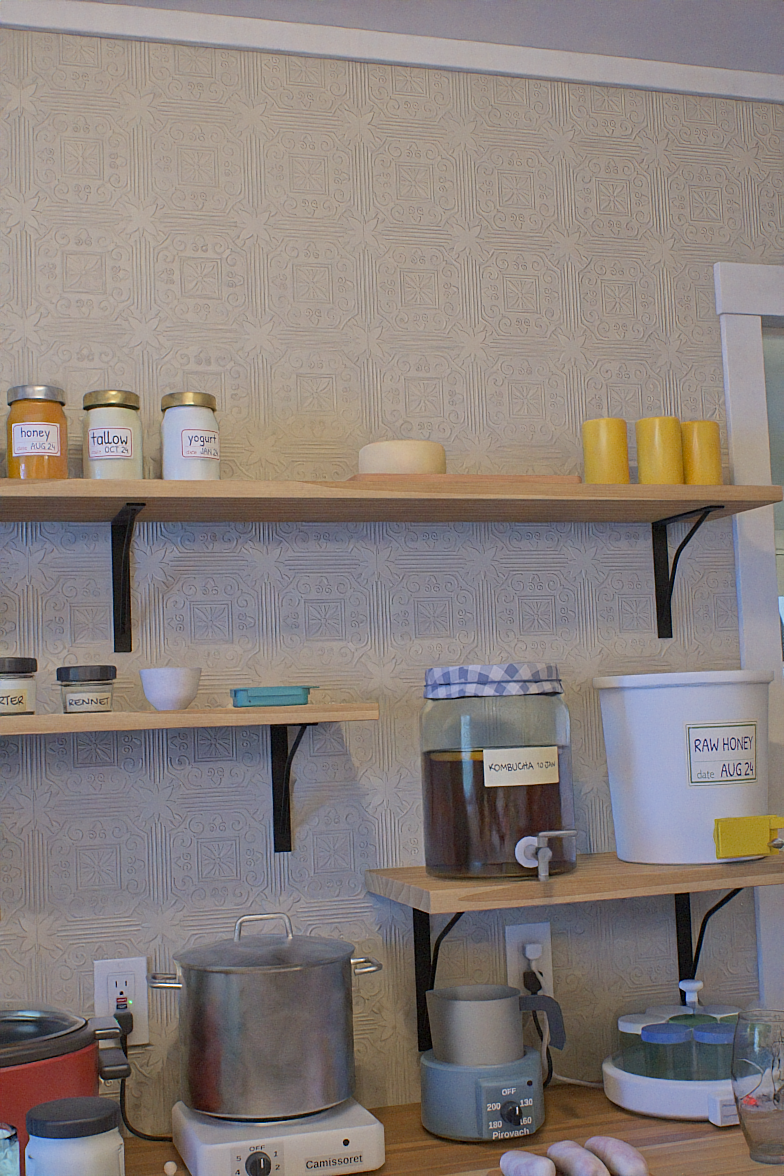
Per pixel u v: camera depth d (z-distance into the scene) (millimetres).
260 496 1798
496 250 2165
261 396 2038
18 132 1970
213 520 1984
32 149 1974
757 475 2246
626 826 1967
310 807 2007
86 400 1840
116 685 1944
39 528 1932
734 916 2184
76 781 1918
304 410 2055
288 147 2082
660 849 1923
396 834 2040
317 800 2011
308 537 2040
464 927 2057
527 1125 1786
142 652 1958
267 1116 1688
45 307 1960
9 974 1871
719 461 2101
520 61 2184
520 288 2171
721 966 2170
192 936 1944
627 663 2168
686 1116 1844
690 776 1908
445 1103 1811
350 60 2117
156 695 1815
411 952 2031
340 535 2054
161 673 1808
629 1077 1896
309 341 2066
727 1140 1774
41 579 1927
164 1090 1915
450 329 2131
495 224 2168
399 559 2077
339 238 2093
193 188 2036
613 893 1819
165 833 1946
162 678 1809
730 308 2254
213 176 2046
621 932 2126
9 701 1746
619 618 2171
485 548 2117
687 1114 1843
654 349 2228
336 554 2050
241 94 2069
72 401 1960
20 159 1968
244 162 2061
